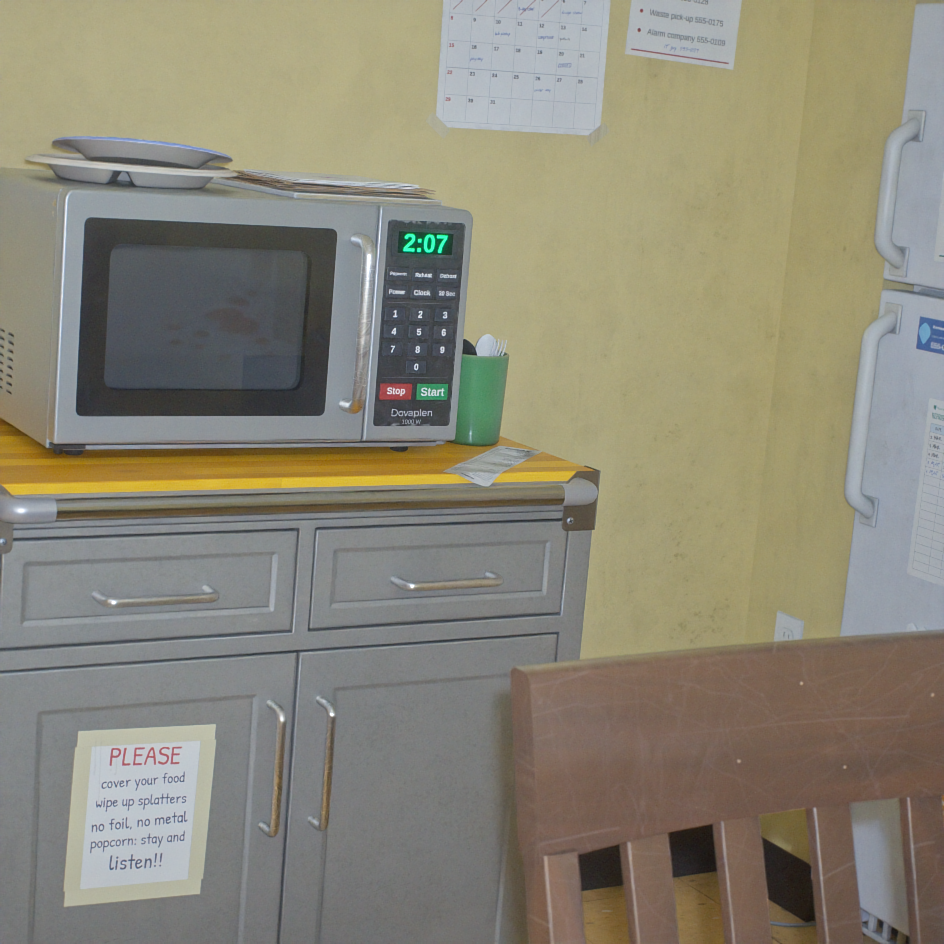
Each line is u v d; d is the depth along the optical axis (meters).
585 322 3.251
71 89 2.755
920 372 3.089
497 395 2.594
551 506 2.473
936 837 1.356
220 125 2.873
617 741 1.217
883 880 3.185
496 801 2.524
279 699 2.338
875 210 3.230
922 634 1.364
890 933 3.277
